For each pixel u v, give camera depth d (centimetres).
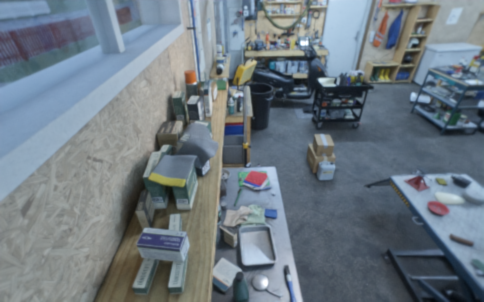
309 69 476.7
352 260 235.4
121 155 65.6
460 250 162.9
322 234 260.4
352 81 412.1
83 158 49.6
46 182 40.2
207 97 116.1
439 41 608.0
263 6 532.1
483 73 404.9
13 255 34.5
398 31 579.6
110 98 59.8
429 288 199.8
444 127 412.4
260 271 136.0
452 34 600.2
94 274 52.5
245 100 202.8
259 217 163.6
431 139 410.0
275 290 127.4
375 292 211.1
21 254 35.7
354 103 432.2
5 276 33.5
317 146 327.1
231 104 284.6
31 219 37.3
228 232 144.4
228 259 142.3
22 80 58.8
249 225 161.7
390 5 542.0
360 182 326.1
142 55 80.4
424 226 183.8
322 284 217.2
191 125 97.8
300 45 569.9
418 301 199.2
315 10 562.7
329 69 654.0
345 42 617.0
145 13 133.7
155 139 92.5
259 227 156.1
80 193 48.5
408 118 472.9
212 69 284.5
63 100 48.6
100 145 55.8
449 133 424.6
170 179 65.9
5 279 33.5
